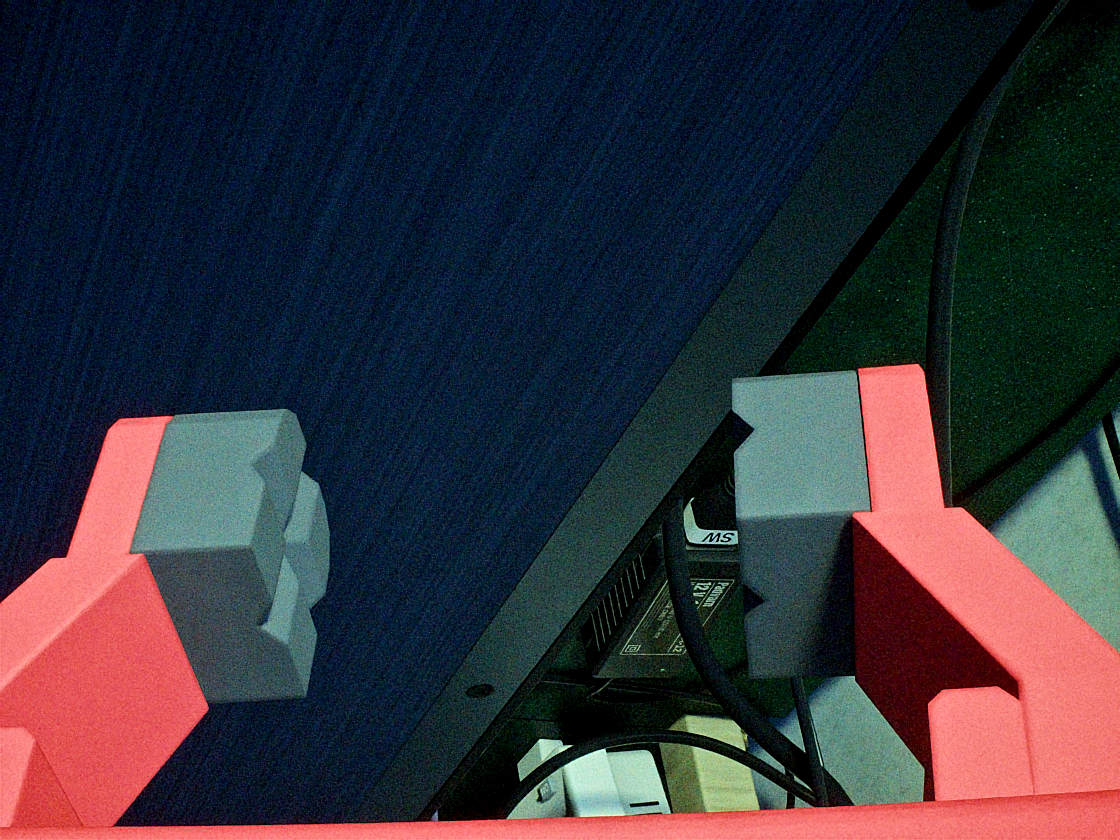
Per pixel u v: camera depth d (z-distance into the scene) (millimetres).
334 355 248
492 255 235
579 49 207
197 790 357
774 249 243
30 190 212
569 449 276
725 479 834
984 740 105
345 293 237
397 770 362
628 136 220
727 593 883
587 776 1017
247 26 196
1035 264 749
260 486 134
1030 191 708
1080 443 943
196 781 353
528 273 240
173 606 135
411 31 201
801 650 133
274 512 136
